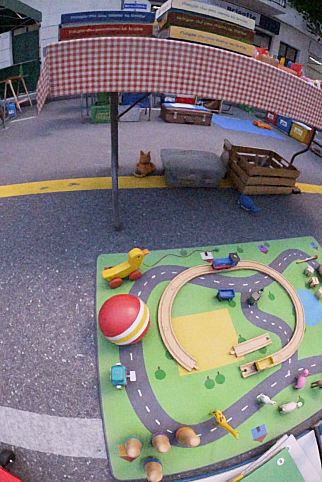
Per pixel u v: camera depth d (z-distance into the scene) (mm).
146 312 537
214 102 3067
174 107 2278
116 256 810
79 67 389
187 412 435
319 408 397
